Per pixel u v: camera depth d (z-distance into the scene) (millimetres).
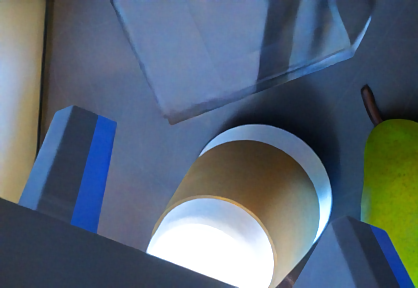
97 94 432
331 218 425
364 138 409
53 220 74
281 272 346
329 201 404
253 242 325
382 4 388
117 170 443
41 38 438
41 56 442
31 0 417
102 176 115
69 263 70
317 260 143
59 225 74
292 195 363
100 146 124
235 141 386
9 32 402
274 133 398
